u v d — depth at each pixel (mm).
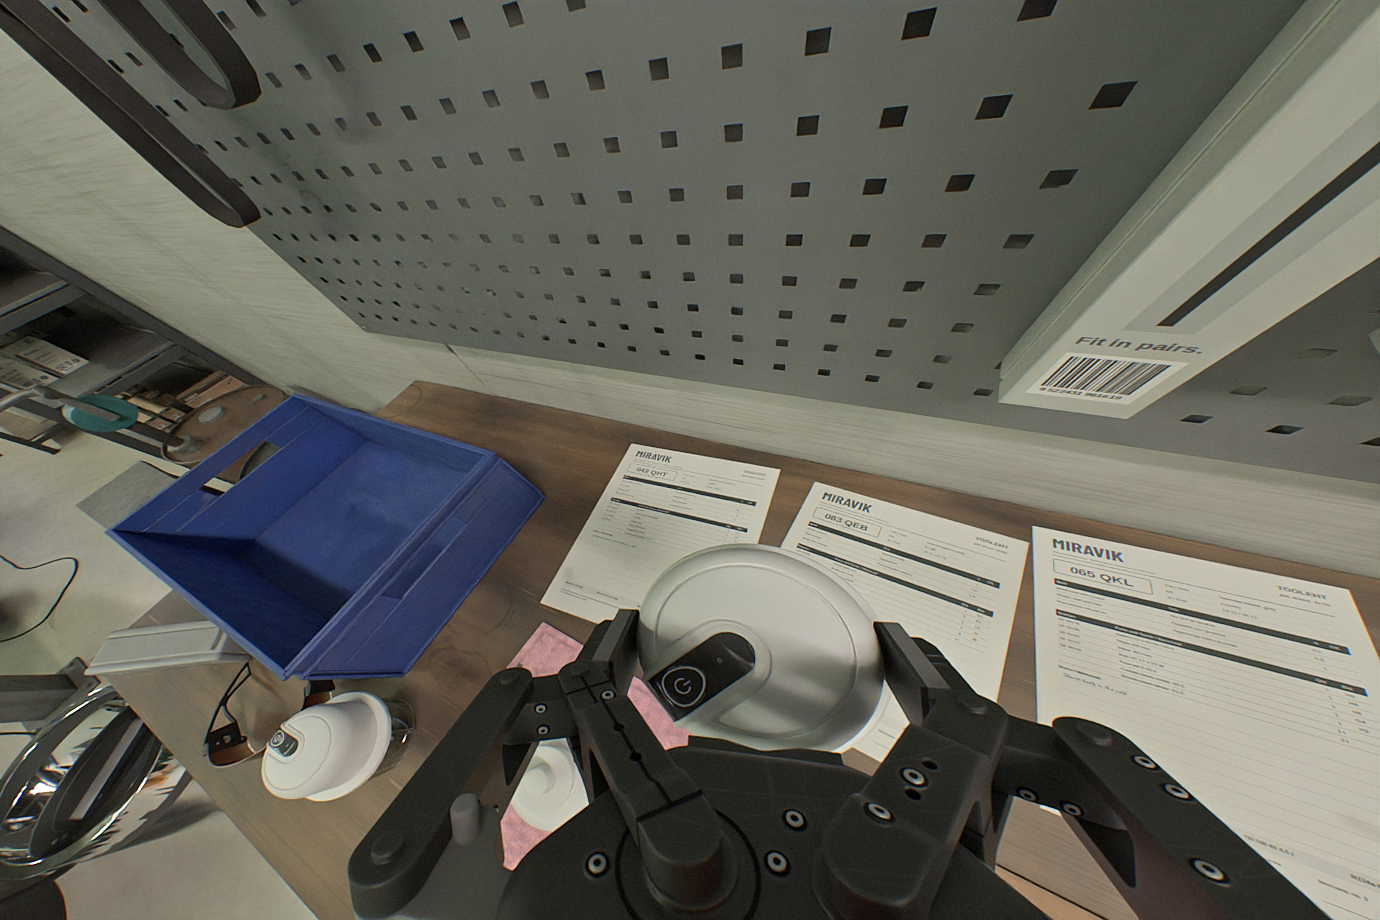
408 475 700
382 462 734
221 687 527
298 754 363
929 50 183
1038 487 448
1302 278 165
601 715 99
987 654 395
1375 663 342
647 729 94
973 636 406
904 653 123
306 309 782
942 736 87
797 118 222
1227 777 318
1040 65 175
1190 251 170
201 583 479
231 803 441
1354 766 310
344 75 299
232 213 452
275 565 631
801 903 63
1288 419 267
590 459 651
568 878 69
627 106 248
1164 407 292
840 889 60
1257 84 145
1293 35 137
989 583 433
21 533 2167
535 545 571
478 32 243
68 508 2227
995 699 373
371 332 715
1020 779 92
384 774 430
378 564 595
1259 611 377
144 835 700
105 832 643
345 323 771
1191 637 374
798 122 239
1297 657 353
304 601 579
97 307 1547
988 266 252
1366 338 215
